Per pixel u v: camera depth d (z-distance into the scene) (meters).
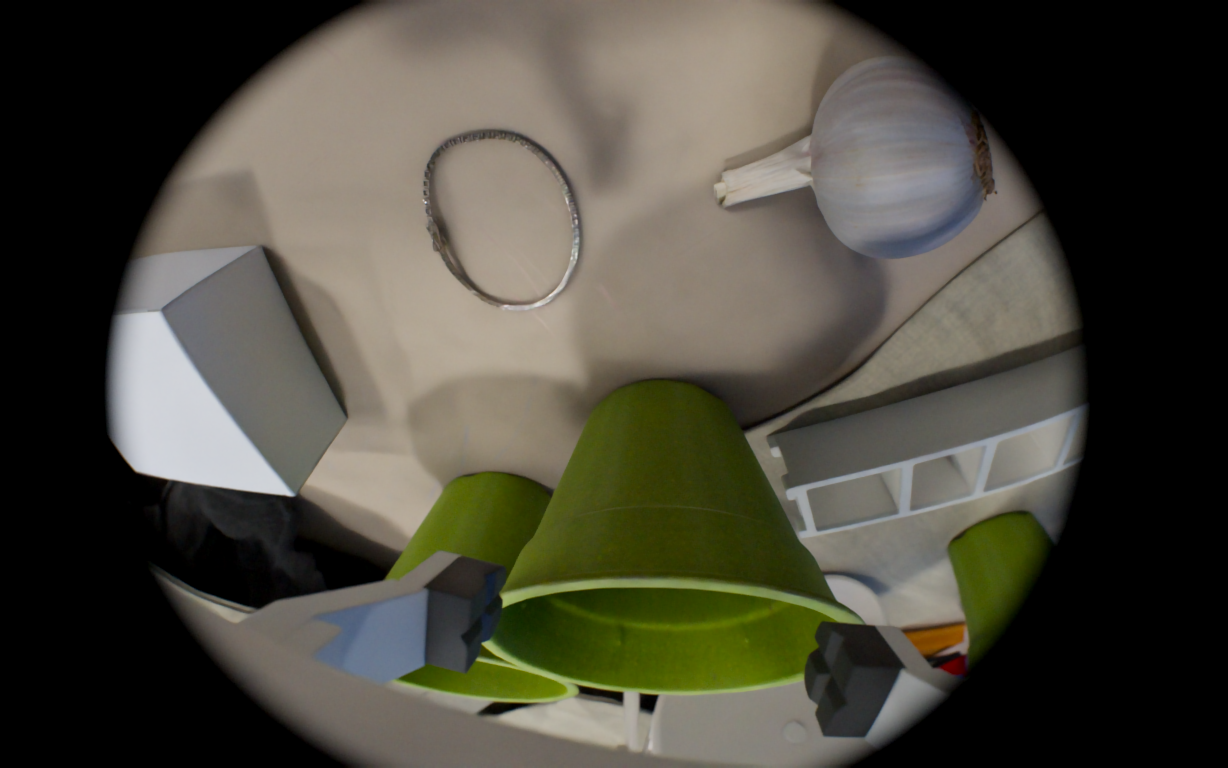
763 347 0.174
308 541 0.336
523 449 0.229
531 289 0.160
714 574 0.088
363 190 0.135
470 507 0.217
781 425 0.202
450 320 0.172
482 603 0.076
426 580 0.074
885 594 0.361
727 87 0.110
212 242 0.148
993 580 0.232
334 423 0.206
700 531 0.104
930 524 0.269
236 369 0.142
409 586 0.071
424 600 0.071
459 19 0.099
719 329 0.169
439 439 0.226
